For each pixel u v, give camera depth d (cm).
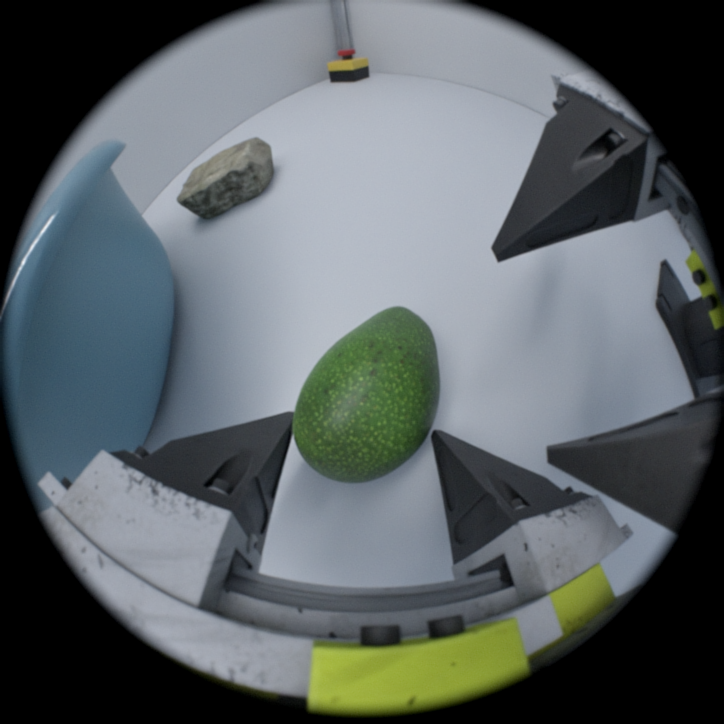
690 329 8.4
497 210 15.0
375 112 21.1
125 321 8.0
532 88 17.7
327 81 29.1
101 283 6.0
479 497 5.6
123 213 7.2
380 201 16.0
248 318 14.5
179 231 18.3
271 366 13.5
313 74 26.6
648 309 11.6
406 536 10.5
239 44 11.5
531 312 12.8
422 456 11.6
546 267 13.5
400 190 16.2
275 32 12.8
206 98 16.8
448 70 23.2
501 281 13.5
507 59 14.6
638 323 11.5
